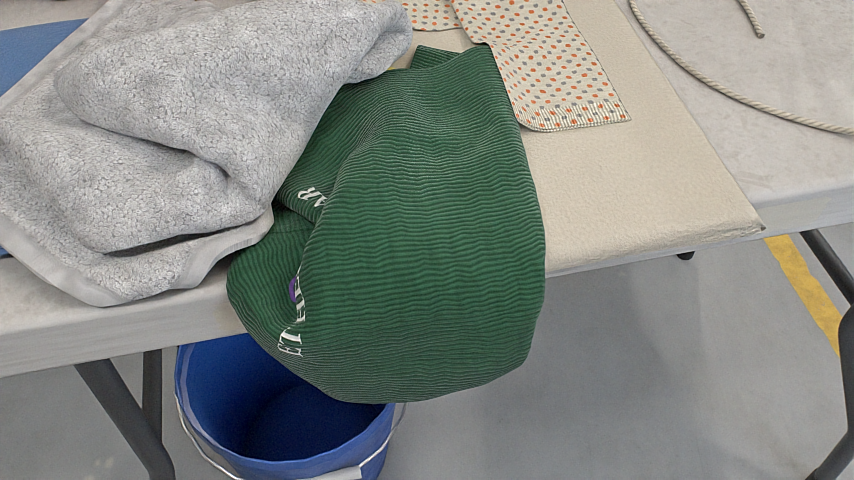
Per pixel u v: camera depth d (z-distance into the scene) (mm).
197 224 361
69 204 356
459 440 1108
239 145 360
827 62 488
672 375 1179
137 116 358
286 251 374
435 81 444
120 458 1088
